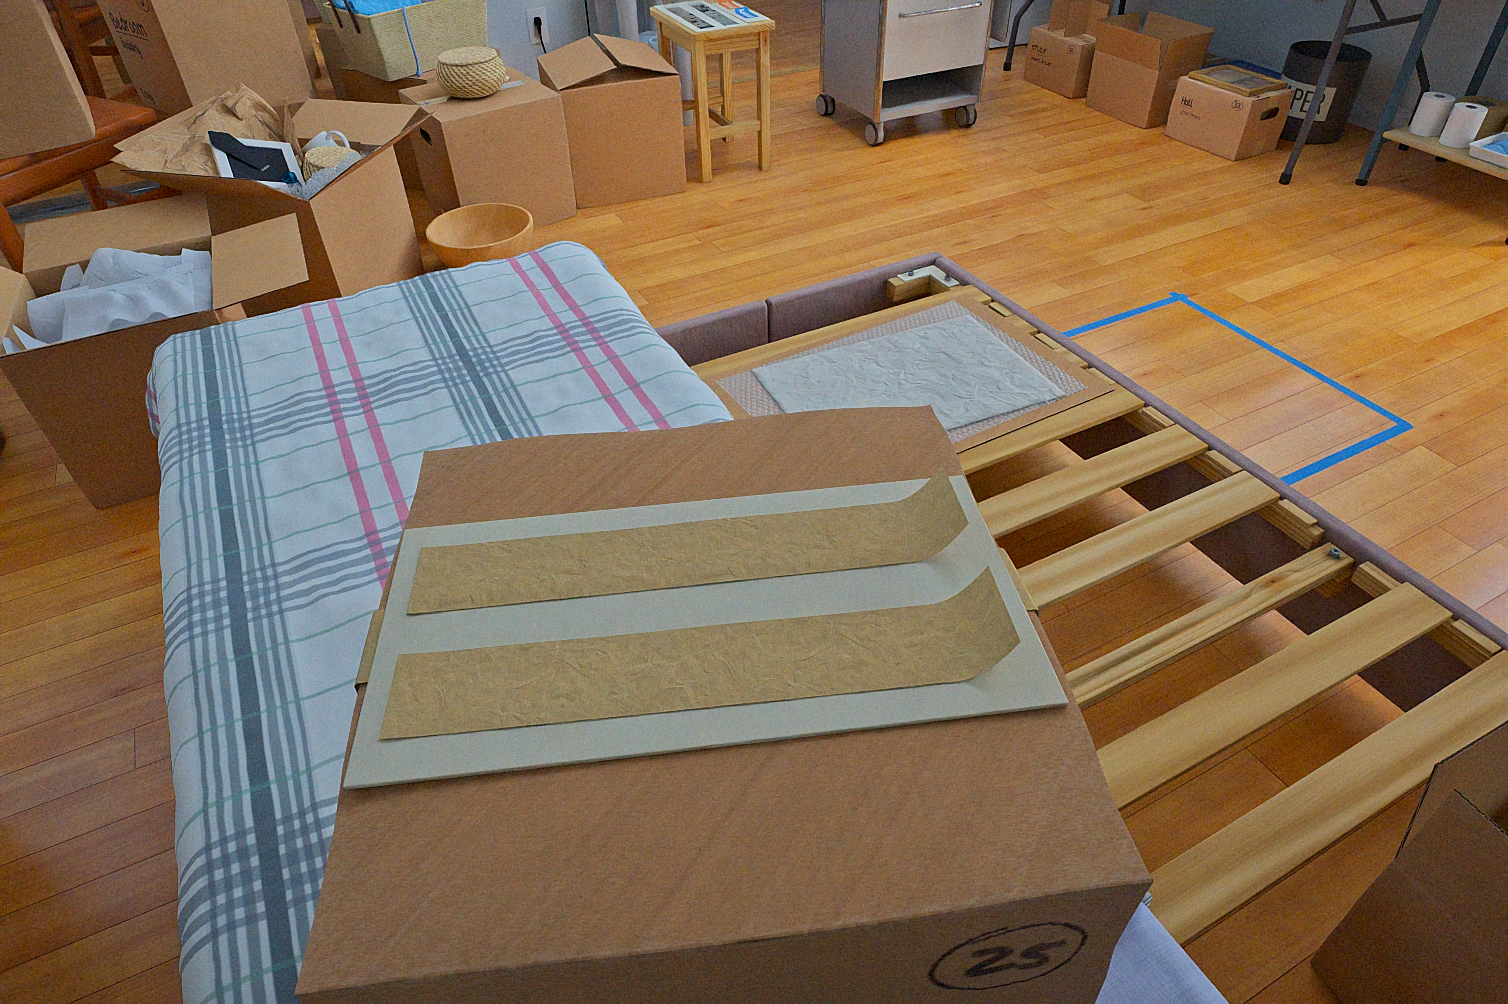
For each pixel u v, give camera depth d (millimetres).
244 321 1405
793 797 394
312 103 2411
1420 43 2553
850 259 2509
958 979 396
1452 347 2122
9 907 1179
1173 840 1221
